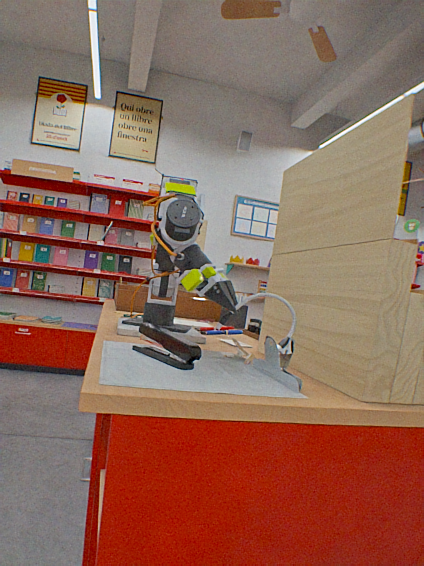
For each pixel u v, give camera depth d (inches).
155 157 141.86
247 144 142.23
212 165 146.82
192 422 15.75
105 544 15.82
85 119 136.29
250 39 113.17
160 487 15.90
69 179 128.60
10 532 48.59
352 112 148.04
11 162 127.47
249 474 16.58
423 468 18.42
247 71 131.05
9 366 129.72
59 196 138.44
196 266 22.23
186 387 17.31
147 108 139.14
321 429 16.94
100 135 138.01
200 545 16.65
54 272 141.24
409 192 163.96
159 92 139.54
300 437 16.79
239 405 16.02
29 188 136.18
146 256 146.51
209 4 100.39
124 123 138.46
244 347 33.68
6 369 129.33
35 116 132.55
